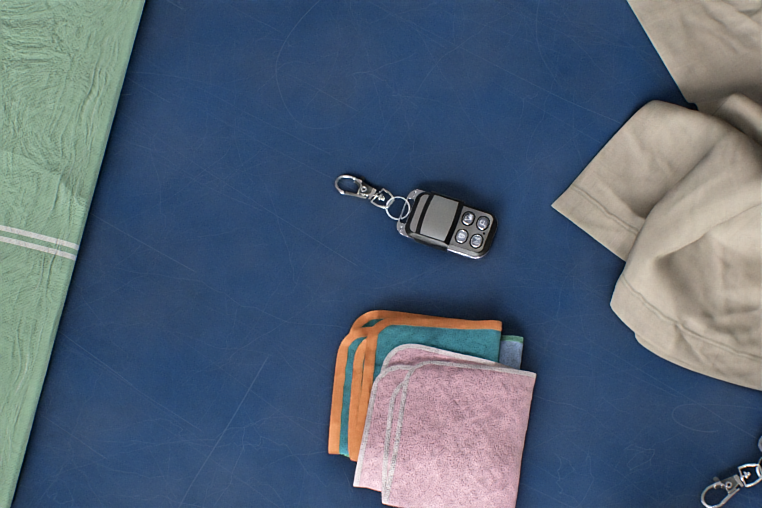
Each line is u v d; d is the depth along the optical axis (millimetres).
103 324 1109
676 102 1173
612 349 1105
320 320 1111
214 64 1188
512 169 1152
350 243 1132
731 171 1100
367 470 1062
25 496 1065
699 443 1080
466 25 1194
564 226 1137
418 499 1061
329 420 1087
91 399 1089
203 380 1095
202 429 1083
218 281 1121
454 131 1162
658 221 1103
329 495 1069
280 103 1173
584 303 1117
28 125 1154
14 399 1079
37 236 1122
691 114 1141
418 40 1190
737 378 1092
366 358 1086
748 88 1165
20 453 1066
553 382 1097
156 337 1106
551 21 1195
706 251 1126
